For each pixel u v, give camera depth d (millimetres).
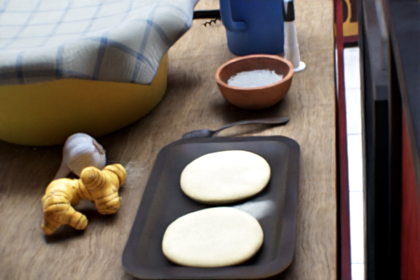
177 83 1163
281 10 1180
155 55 987
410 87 594
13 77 930
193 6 1077
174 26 1003
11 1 1169
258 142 952
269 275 740
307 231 820
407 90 592
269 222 838
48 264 822
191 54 1249
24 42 1035
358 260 2101
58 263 822
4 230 886
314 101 1065
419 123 547
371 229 1197
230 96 1042
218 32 1314
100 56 942
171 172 940
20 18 1124
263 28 1180
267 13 1169
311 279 753
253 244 788
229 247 786
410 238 745
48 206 852
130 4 1098
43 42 1025
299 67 1154
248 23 1178
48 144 1038
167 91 1144
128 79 956
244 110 1066
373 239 1110
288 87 1048
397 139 827
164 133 1037
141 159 987
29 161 1016
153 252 816
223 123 1042
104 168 921
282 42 1205
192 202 888
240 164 918
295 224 803
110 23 1052
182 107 1095
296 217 843
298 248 797
